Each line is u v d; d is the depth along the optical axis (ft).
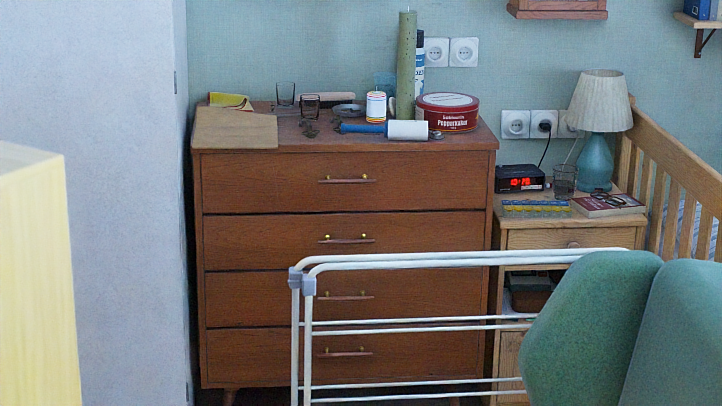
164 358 9.648
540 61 11.134
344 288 10.154
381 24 10.861
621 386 6.303
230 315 10.136
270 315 10.173
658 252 10.639
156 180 9.116
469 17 10.920
